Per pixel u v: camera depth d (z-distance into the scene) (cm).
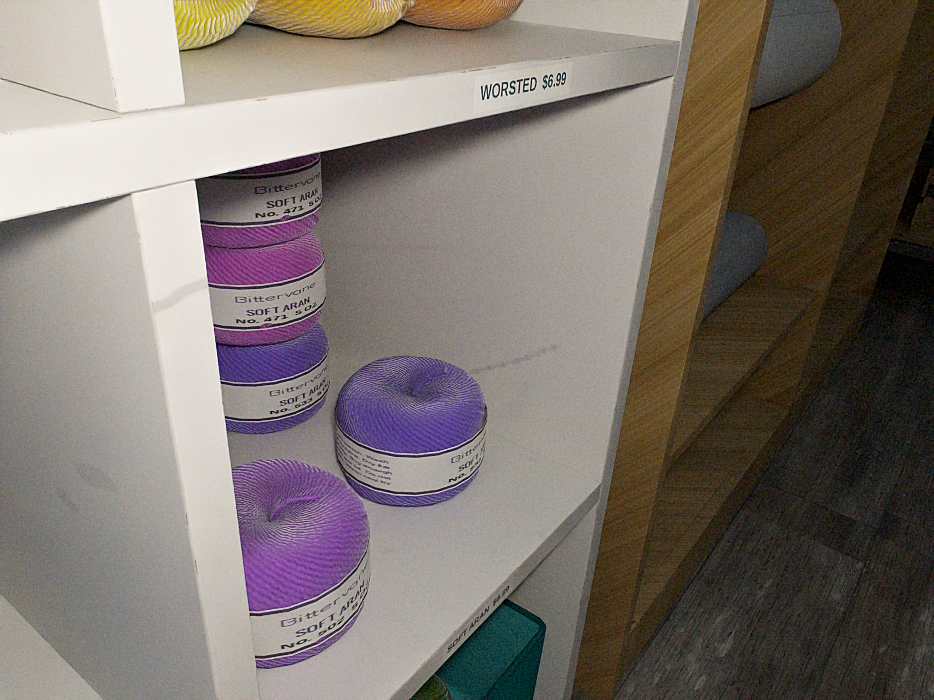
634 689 85.2
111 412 23.4
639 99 42.4
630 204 45.0
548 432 55.7
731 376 87.8
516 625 63.4
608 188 45.5
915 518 114.8
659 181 43.9
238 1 24.4
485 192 51.3
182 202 19.1
